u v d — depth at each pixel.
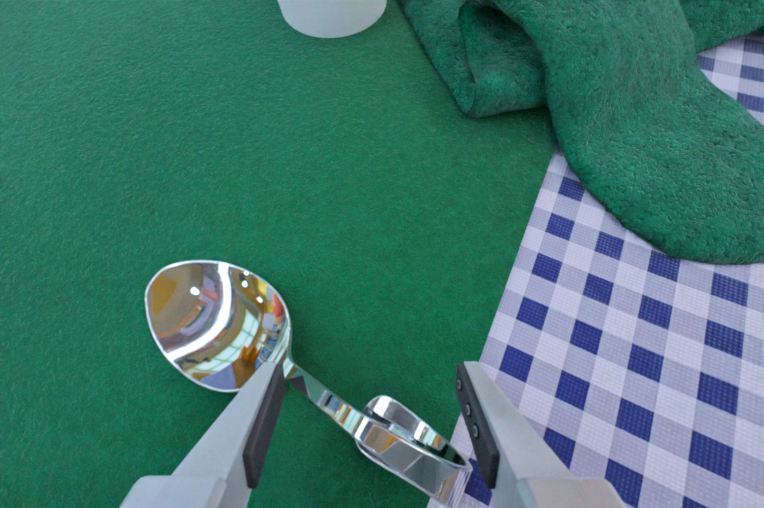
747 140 0.149
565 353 0.127
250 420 0.080
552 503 0.059
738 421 0.115
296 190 0.156
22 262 0.148
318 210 0.151
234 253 0.145
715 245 0.133
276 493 0.112
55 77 0.190
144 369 0.129
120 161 0.166
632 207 0.141
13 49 0.200
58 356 0.132
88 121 0.177
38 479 0.116
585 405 0.121
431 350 0.127
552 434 0.118
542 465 0.068
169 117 0.176
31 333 0.136
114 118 0.177
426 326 0.131
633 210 0.140
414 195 0.152
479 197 0.151
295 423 0.120
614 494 0.060
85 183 0.162
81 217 0.155
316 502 0.111
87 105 0.181
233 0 0.209
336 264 0.142
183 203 0.156
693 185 0.141
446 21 0.183
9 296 0.142
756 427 0.114
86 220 0.154
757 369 0.121
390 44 0.189
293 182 0.158
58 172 0.165
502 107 0.155
